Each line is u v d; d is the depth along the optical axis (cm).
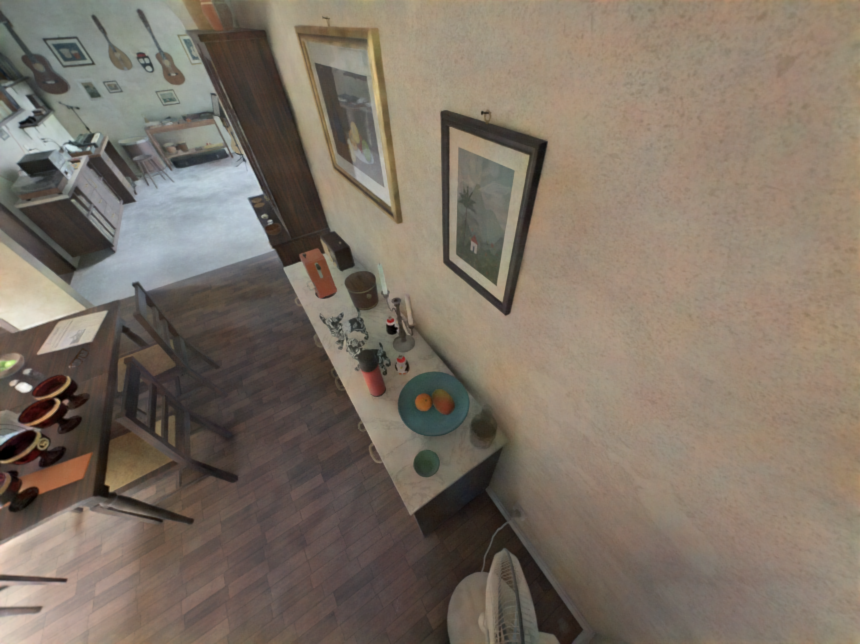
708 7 30.3
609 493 80.2
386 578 157.7
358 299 163.4
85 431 137.6
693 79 33.4
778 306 35.6
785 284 34.3
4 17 424.4
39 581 149.9
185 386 244.0
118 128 551.9
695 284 41.9
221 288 330.7
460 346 123.0
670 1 32.3
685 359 47.6
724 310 40.4
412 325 125.5
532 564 159.7
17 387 150.5
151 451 161.5
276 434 213.7
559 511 111.4
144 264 368.1
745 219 34.8
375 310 170.7
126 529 176.6
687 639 79.0
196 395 237.9
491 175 65.1
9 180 333.3
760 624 57.4
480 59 55.6
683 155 37.0
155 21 503.2
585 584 120.4
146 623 148.8
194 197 501.0
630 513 76.3
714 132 33.8
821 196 29.5
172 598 154.9
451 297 110.2
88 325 184.7
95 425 139.5
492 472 150.2
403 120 86.2
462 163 71.4
